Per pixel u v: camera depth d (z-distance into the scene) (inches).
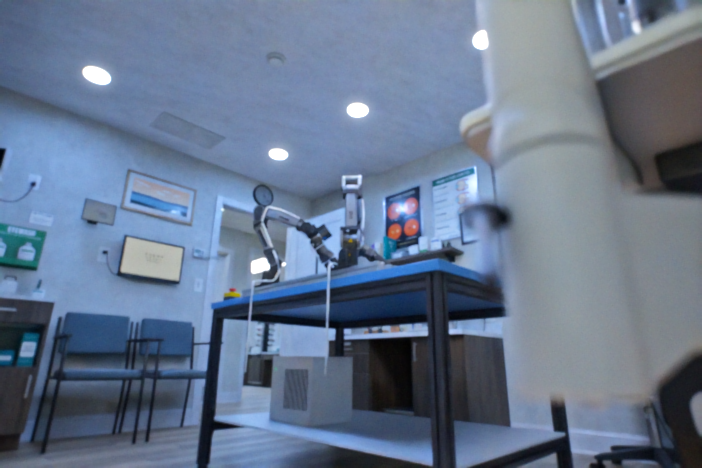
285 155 155.94
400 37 98.90
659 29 16.62
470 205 9.97
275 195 182.68
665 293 9.38
